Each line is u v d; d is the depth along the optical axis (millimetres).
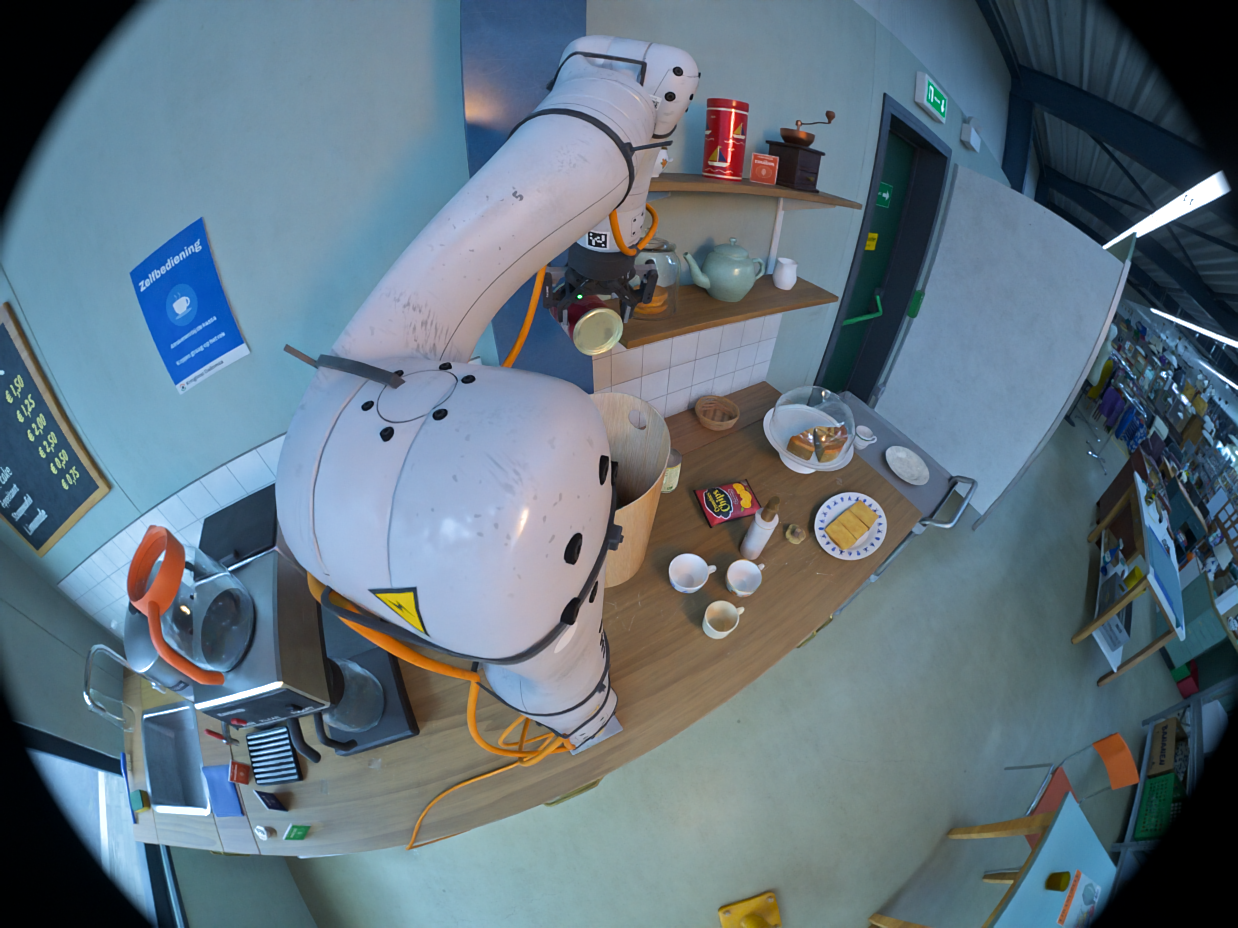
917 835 739
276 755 433
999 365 1501
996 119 1264
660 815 1043
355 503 76
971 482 1066
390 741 531
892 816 863
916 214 1475
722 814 1030
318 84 272
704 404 1289
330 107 318
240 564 374
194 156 194
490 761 560
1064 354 1063
